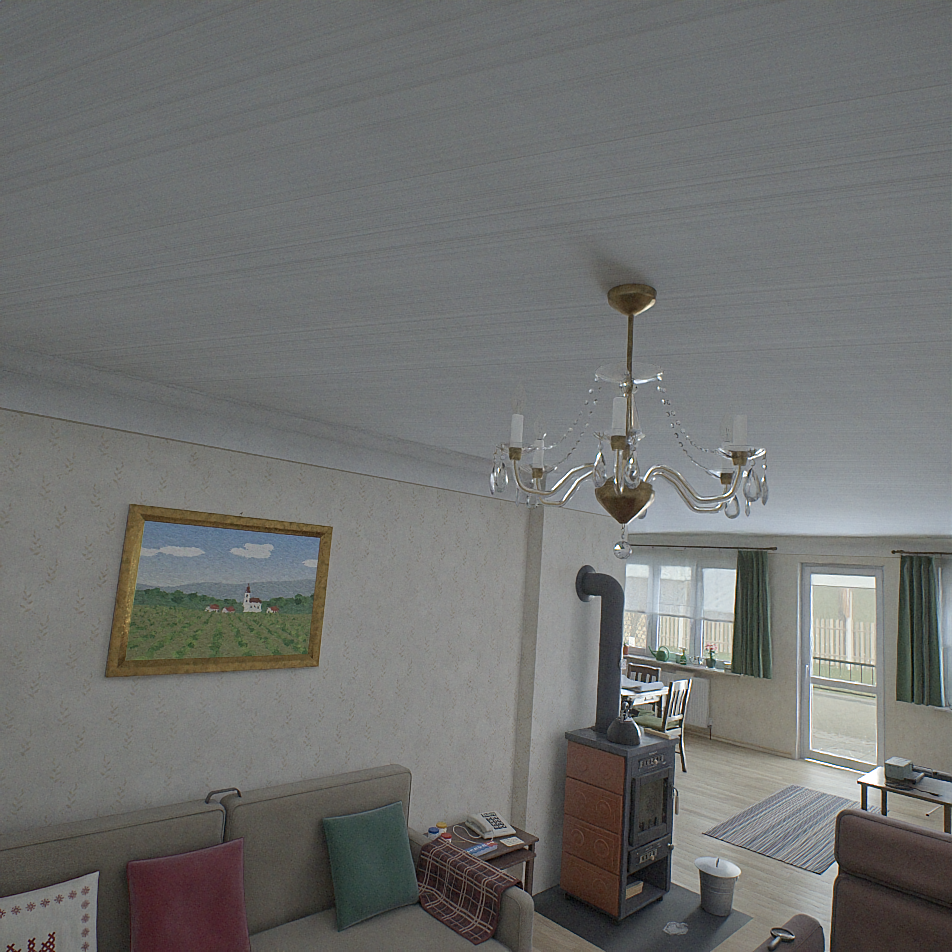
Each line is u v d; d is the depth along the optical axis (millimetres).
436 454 3532
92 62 839
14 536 2203
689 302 1448
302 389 2471
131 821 2221
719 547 8011
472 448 3440
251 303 1645
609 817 3551
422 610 3437
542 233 1200
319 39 779
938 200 998
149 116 943
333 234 1261
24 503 2229
